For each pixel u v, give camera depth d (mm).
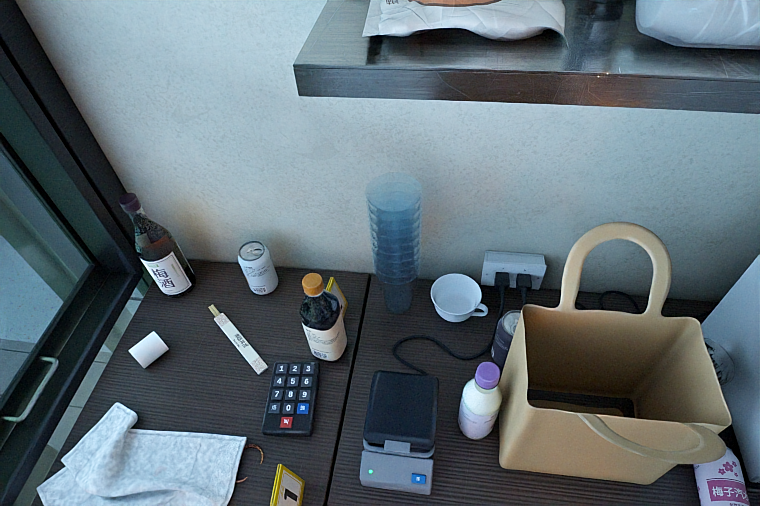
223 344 977
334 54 467
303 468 808
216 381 923
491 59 444
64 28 723
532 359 801
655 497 746
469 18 443
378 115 766
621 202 828
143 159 915
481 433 795
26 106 733
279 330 992
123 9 687
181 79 766
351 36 491
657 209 828
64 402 870
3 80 692
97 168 901
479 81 444
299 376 897
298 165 871
